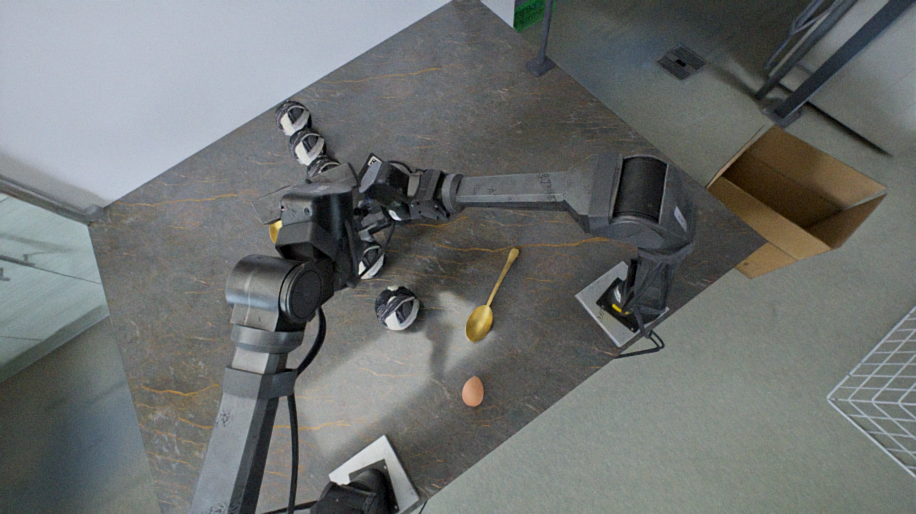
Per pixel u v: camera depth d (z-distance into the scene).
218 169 0.991
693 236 0.383
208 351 0.804
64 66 0.726
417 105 0.980
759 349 1.286
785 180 1.277
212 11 0.794
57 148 0.828
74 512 1.390
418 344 0.749
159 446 0.743
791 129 1.573
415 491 0.648
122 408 1.514
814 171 1.188
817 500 1.118
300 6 0.887
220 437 0.267
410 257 0.822
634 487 1.190
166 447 0.740
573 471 1.228
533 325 0.732
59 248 1.235
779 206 1.361
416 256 0.821
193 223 0.936
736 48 1.764
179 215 0.951
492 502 1.226
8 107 0.726
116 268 0.916
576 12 1.989
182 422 0.754
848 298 1.308
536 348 0.716
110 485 1.409
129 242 0.941
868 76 1.372
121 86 0.806
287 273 0.276
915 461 1.121
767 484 1.148
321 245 0.308
